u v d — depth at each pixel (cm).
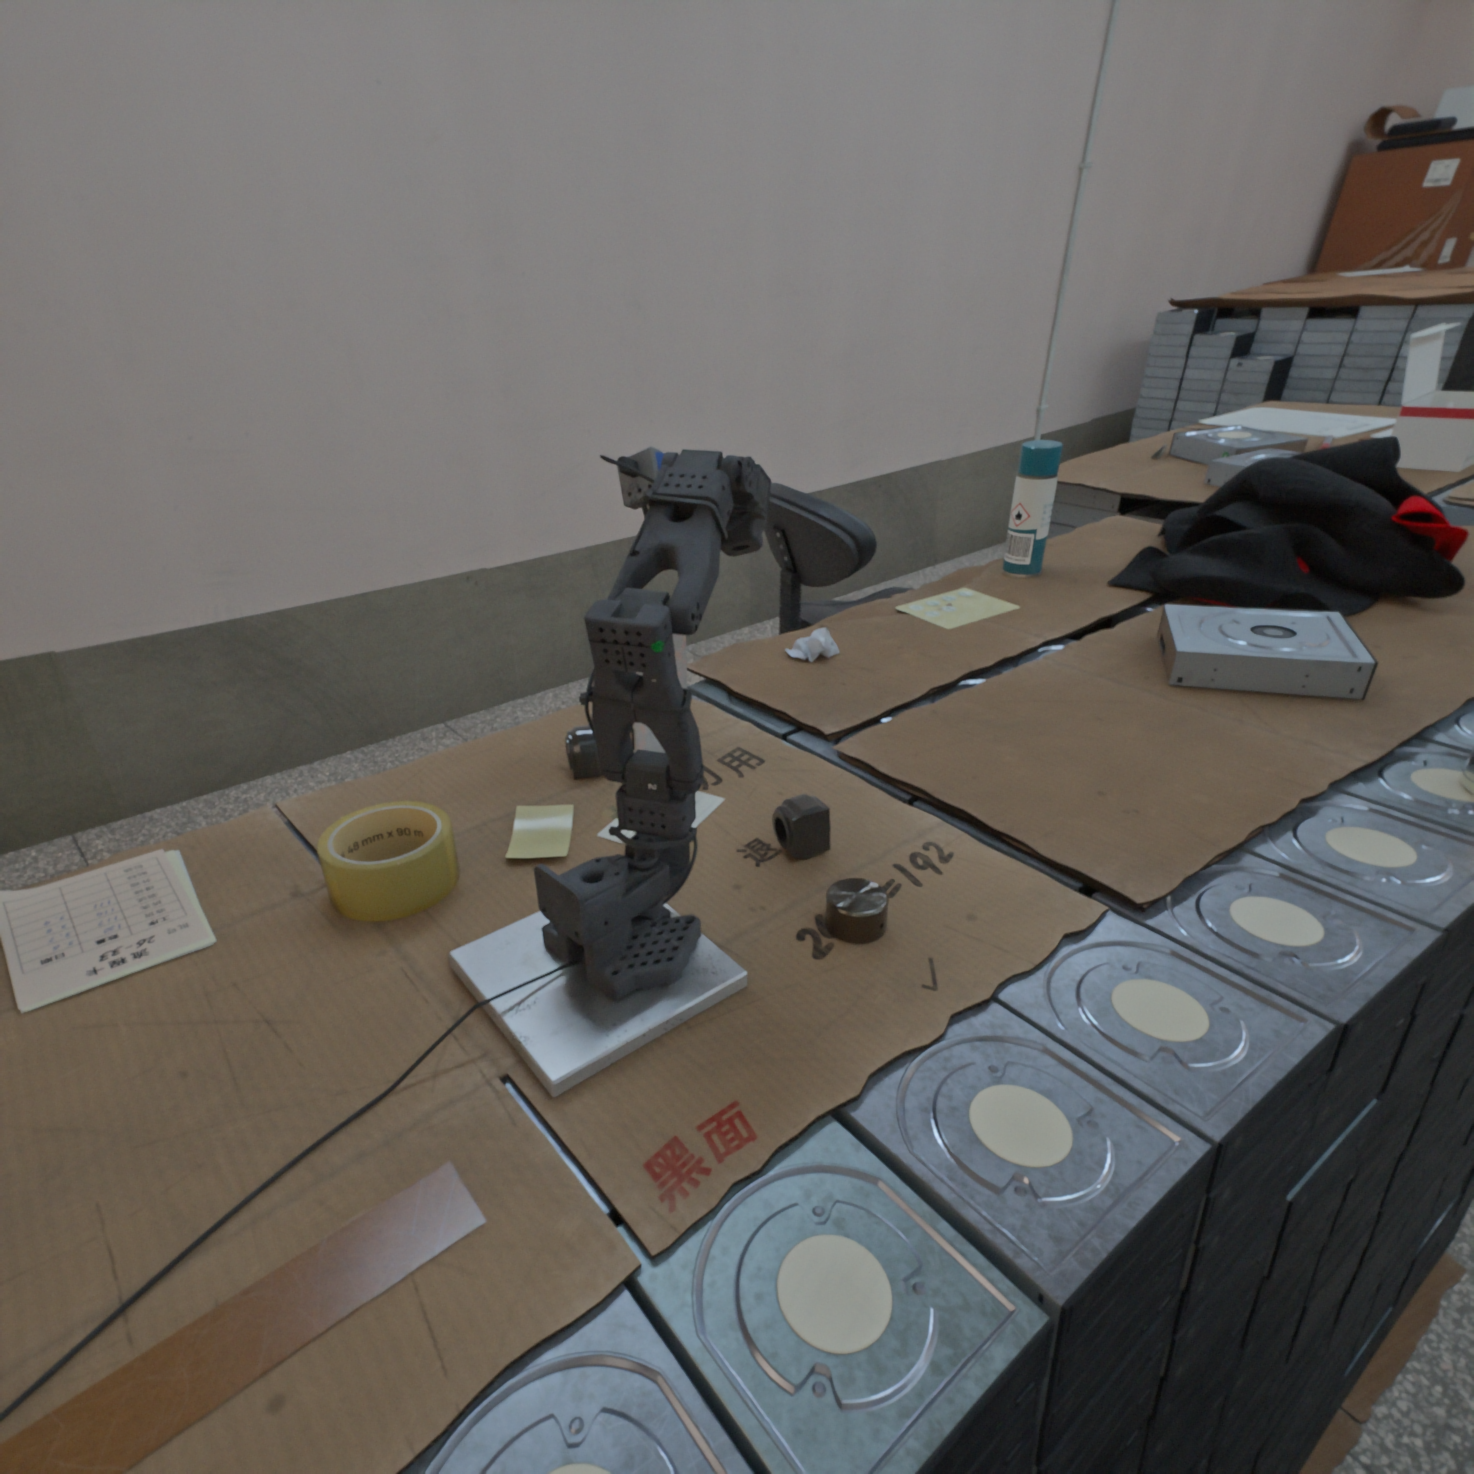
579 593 337.6
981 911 73.9
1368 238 541.1
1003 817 84.4
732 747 97.8
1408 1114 91.6
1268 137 497.5
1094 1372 55.9
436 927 73.3
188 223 237.4
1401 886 77.9
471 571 308.9
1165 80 435.4
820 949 70.2
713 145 312.0
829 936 71.4
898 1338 47.4
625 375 319.5
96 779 266.0
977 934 71.6
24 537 239.1
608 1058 60.4
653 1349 47.1
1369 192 536.3
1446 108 526.9
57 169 222.1
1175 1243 58.1
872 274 371.0
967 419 436.2
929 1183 54.3
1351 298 400.9
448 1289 49.3
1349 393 413.4
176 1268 51.3
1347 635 107.0
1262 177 507.4
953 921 72.9
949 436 432.8
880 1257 50.7
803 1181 54.7
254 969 70.1
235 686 277.8
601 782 92.0
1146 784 88.9
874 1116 58.1
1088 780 89.7
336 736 301.2
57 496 239.9
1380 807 87.3
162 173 232.1
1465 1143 123.5
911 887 76.6
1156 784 88.9
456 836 84.3
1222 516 130.3
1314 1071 64.4
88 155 224.2
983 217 397.0
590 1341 47.5
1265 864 80.0
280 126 242.1
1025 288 428.3
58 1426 45.6
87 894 78.0
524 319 292.3
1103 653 115.3
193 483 254.8
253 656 277.8
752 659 116.4
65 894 78.2
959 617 127.0
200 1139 57.6
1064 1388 53.0
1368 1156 87.1
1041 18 379.4
